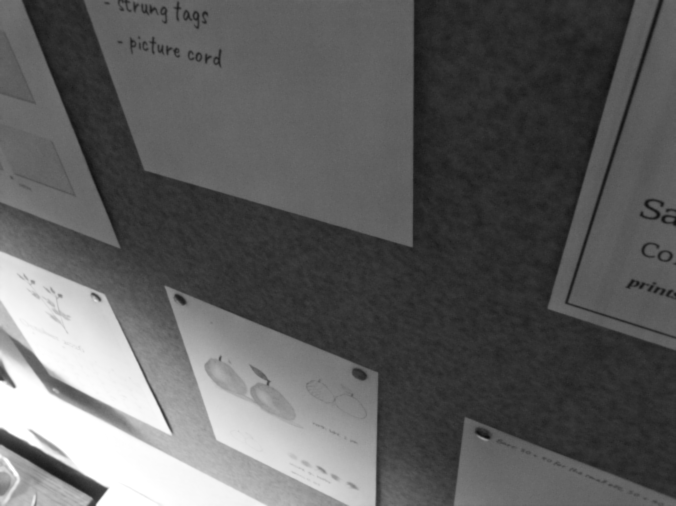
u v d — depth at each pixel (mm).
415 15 200
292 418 443
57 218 407
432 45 204
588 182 208
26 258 483
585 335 258
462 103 213
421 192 248
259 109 257
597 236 220
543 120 203
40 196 398
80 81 305
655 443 281
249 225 317
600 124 193
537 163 215
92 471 943
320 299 331
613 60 180
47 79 313
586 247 225
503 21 188
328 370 375
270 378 418
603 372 267
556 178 215
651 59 174
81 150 341
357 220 273
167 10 246
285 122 255
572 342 264
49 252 456
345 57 221
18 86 329
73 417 786
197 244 353
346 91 230
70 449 915
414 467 408
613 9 172
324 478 486
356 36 213
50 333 568
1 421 1019
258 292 356
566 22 180
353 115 236
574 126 199
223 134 277
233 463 572
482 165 226
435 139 228
